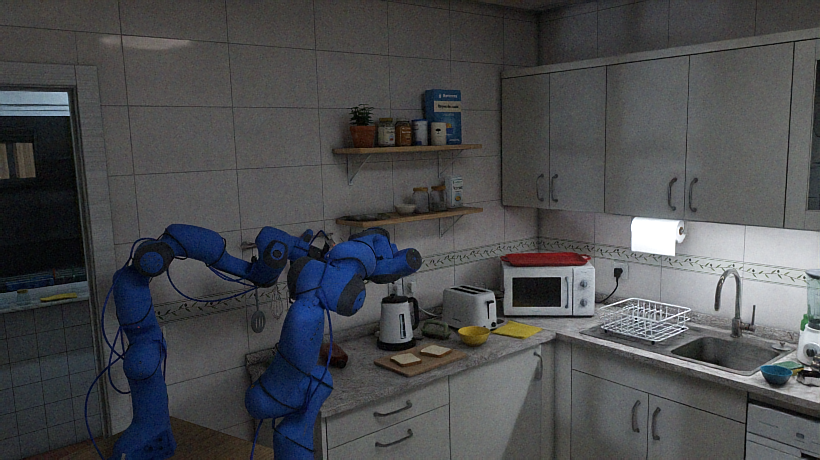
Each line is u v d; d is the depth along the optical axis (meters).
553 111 3.209
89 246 2.254
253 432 2.717
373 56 2.925
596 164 3.046
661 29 3.056
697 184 2.669
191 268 2.477
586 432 2.967
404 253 2.010
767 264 2.798
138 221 2.335
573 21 3.439
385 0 2.939
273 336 2.734
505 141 3.485
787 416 2.247
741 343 2.757
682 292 3.124
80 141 2.189
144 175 2.332
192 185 2.449
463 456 2.724
